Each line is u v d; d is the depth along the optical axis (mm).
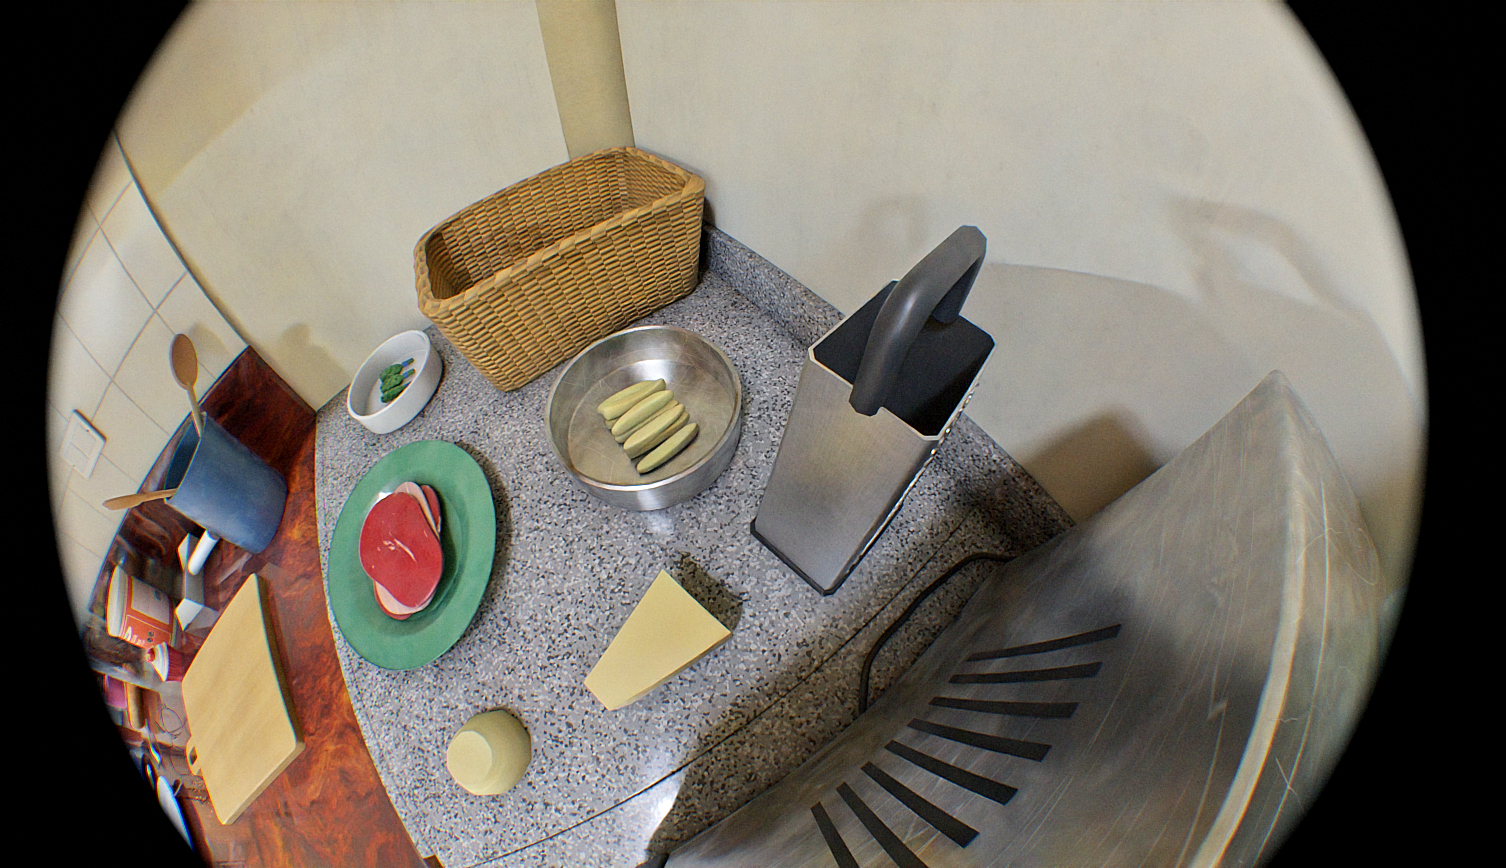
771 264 413
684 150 415
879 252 293
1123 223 131
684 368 404
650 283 417
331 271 319
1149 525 107
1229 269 88
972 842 56
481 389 405
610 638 271
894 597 285
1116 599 97
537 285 324
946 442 323
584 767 214
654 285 423
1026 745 77
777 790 186
